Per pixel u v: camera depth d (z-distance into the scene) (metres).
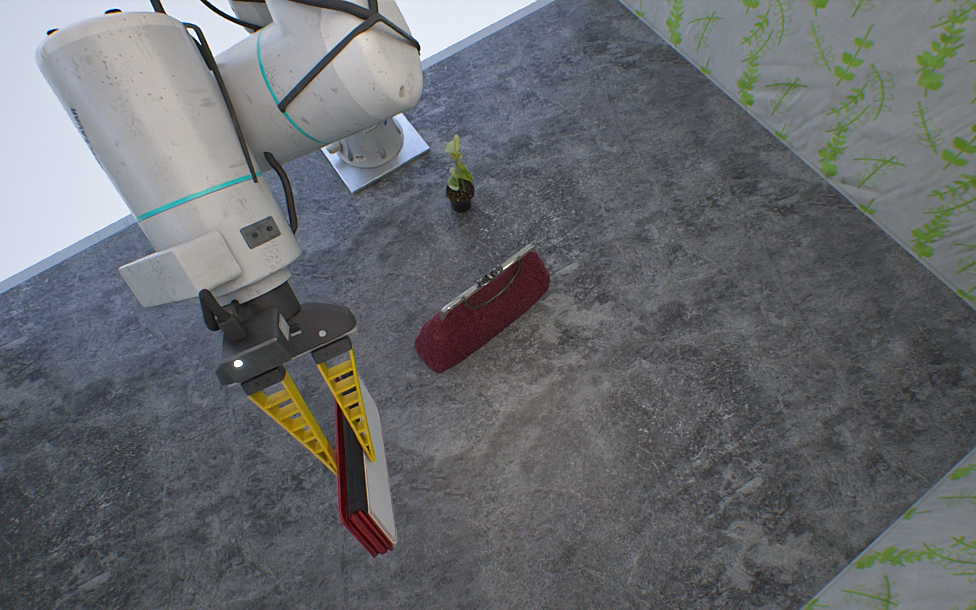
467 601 0.741
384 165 1.022
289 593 0.751
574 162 1.026
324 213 0.997
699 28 1.048
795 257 0.933
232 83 0.363
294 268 0.953
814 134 0.961
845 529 0.762
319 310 0.401
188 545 0.779
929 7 0.709
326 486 0.806
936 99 0.762
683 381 0.853
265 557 0.770
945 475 0.785
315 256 0.962
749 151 1.025
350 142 0.971
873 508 0.772
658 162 1.021
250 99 0.362
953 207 0.824
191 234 0.327
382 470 0.506
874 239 0.943
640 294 0.914
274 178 1.032
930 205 0.853
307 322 0.396
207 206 0.326
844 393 0.838
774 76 0.965
